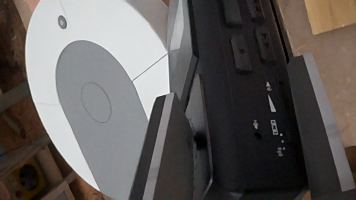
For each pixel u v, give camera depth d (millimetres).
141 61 482
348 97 425
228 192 108
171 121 118
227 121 117
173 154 114
